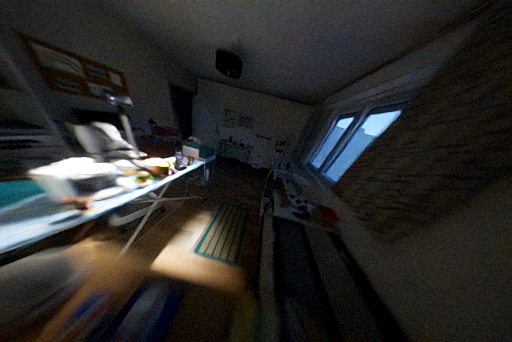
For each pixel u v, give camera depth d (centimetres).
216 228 137.6
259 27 97.3
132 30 153.1
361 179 76.2
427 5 58.5
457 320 39.4
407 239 56.9
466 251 41.8
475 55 45.9
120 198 60.9
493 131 36.7
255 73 185.1
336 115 170.5
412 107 61.1
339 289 80.6
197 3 90.2
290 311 19.3
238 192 218.8
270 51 123.6
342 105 153.7
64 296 22.9
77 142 117.4
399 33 74.4
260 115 310.3
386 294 57.7
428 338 43.4
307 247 123.4
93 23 123.6
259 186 260.9
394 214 55.1
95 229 107.1
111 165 61.2
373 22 72.1
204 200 177.0
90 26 122.4
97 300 23.5
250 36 109.9
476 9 50.1
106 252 31.8
